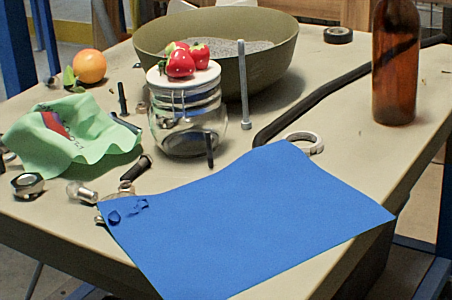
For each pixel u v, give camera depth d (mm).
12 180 862
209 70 890
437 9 2267
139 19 3214
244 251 724
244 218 779
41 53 3473
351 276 1086
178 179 872
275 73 1028
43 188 878
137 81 1185
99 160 935
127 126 997
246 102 965
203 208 804
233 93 1013
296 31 1041
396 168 853
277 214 781
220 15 1202
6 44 2480
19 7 2457
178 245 743
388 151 893
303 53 1243
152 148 954
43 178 862
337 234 737
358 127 962
